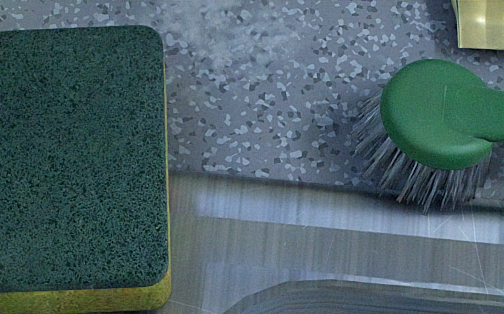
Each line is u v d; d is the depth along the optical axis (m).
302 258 0.473
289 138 0.491
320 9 0.509
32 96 0.455
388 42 0.505
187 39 0.503
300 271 0.472
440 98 0.456
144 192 0.444
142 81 0.458
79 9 0.506
